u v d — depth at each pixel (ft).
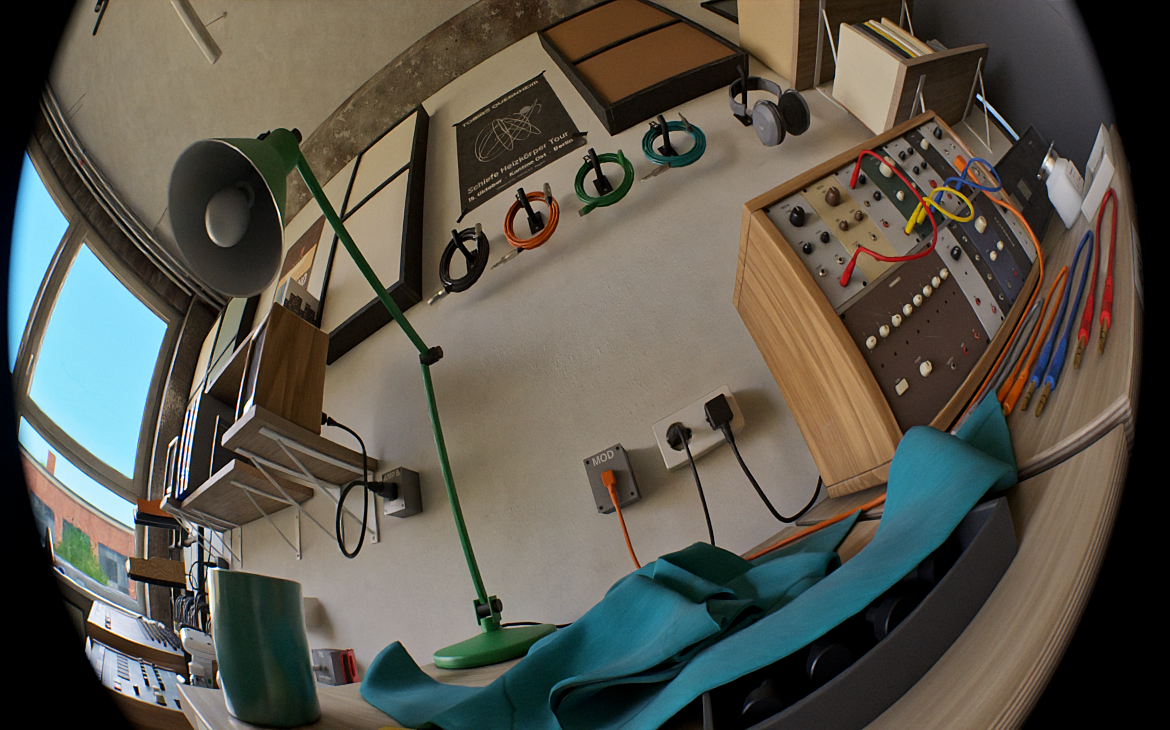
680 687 0.283
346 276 3.116
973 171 0.804
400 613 1.673
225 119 4.155
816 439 1.127
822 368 0.958
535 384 2.128
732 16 3.463
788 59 2.454
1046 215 0.657
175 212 0.480
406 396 2.433
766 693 0.192
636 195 2.558
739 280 1.448
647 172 2.635
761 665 0.231
